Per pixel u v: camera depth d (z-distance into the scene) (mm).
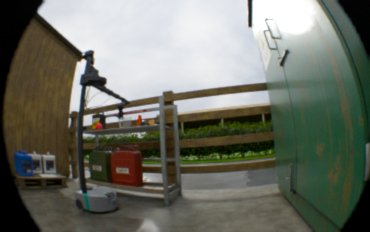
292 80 849
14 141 1350
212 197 1619
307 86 648
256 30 1557
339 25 300
